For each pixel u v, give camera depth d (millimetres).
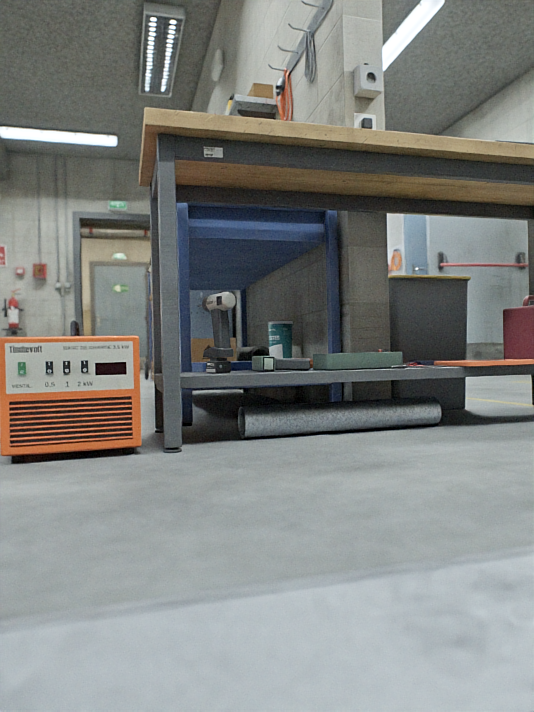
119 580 539
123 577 546
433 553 591
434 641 406
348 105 1828
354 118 1833
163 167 1253
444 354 2009
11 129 5850
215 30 4136
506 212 1937
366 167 1397
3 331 6561
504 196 1839
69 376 1188
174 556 601
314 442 1356
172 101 5401
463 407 2038
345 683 357
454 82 5159
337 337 1875
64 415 1184
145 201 7025
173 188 1259
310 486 905
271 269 2490
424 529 671
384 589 497
